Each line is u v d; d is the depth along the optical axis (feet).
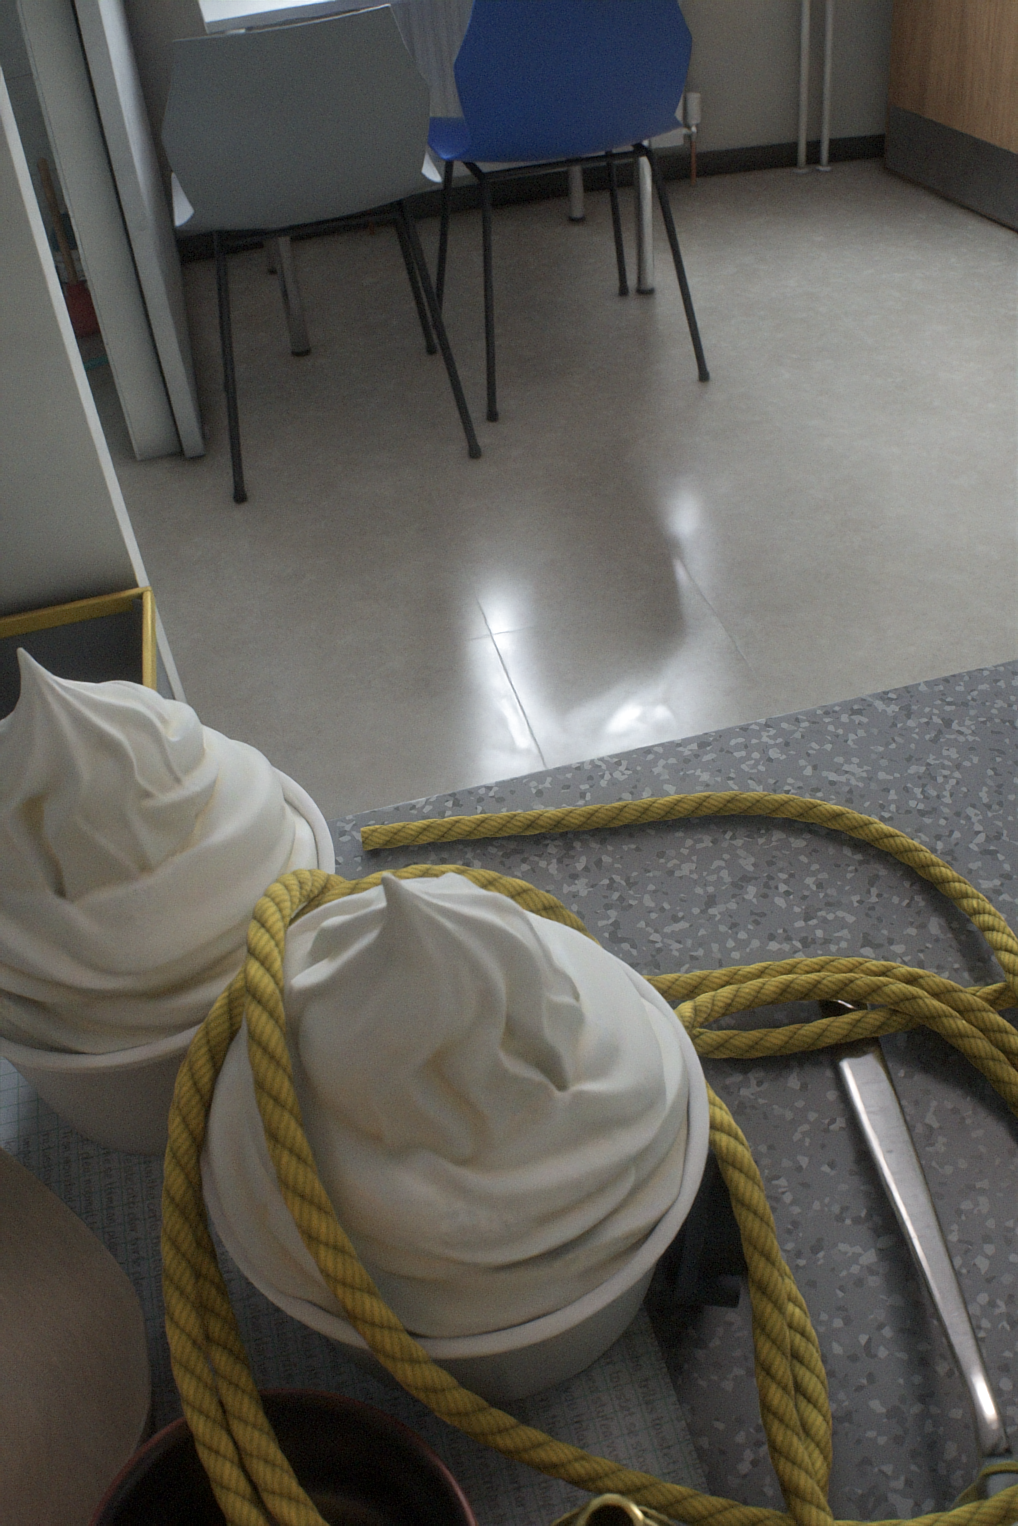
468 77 6.476
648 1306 0.841
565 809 1.161
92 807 0.786
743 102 10.541
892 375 7.905
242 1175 0.715
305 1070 0.678
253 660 6.244
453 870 0.839
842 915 1.074
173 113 5.898
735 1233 0.768
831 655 5.918
